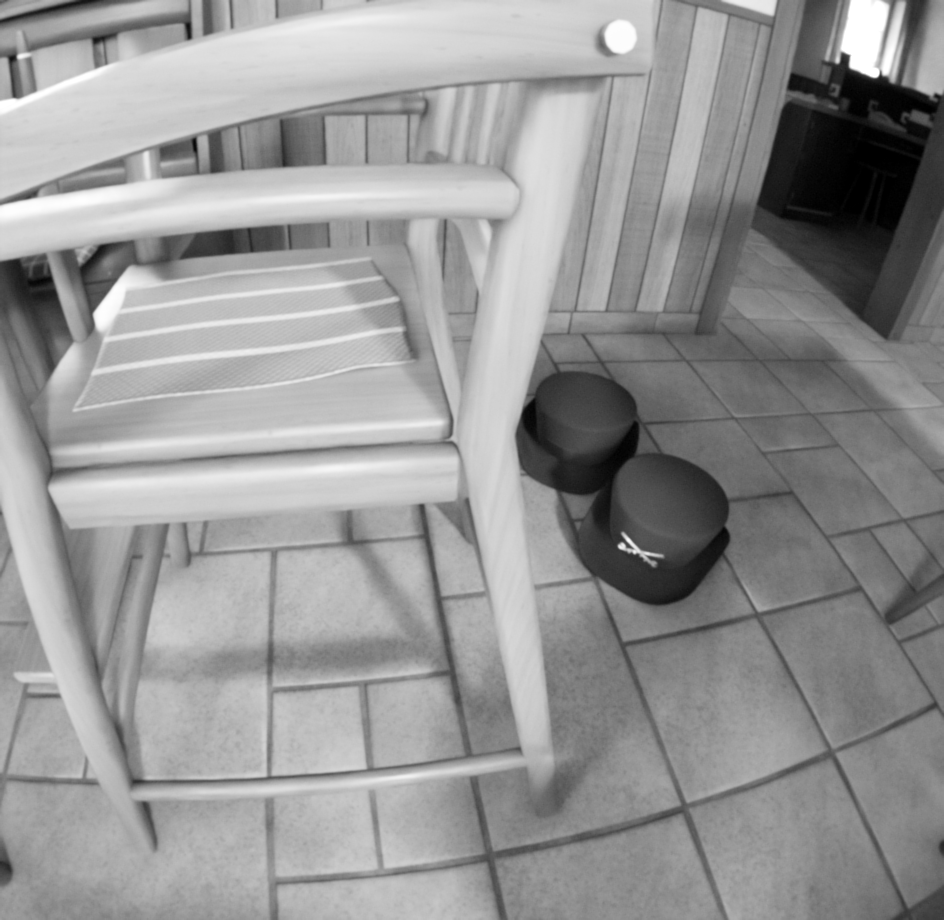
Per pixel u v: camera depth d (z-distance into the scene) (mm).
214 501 321
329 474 325
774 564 1026
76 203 199
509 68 174
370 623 889
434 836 644
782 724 770
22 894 491
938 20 3765
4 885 489
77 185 1033
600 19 165
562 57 173
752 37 1140
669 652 874
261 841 614
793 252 2616
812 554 1048
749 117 1287
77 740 673
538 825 661
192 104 160
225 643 834
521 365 294
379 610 910
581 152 226
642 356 1597
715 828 652
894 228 3476
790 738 751
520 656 444
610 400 1160
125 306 439
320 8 985
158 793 492
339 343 402
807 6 3983
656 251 1524
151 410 333
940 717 756
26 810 577
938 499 1202
